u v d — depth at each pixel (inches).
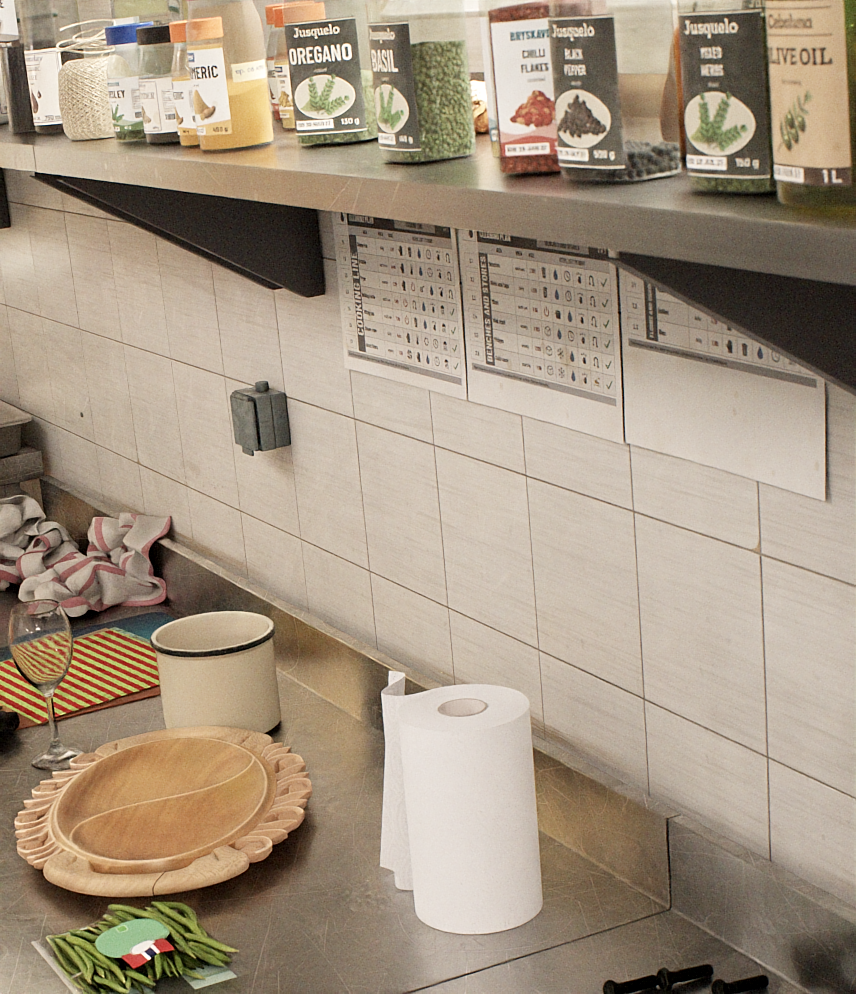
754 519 73.23
